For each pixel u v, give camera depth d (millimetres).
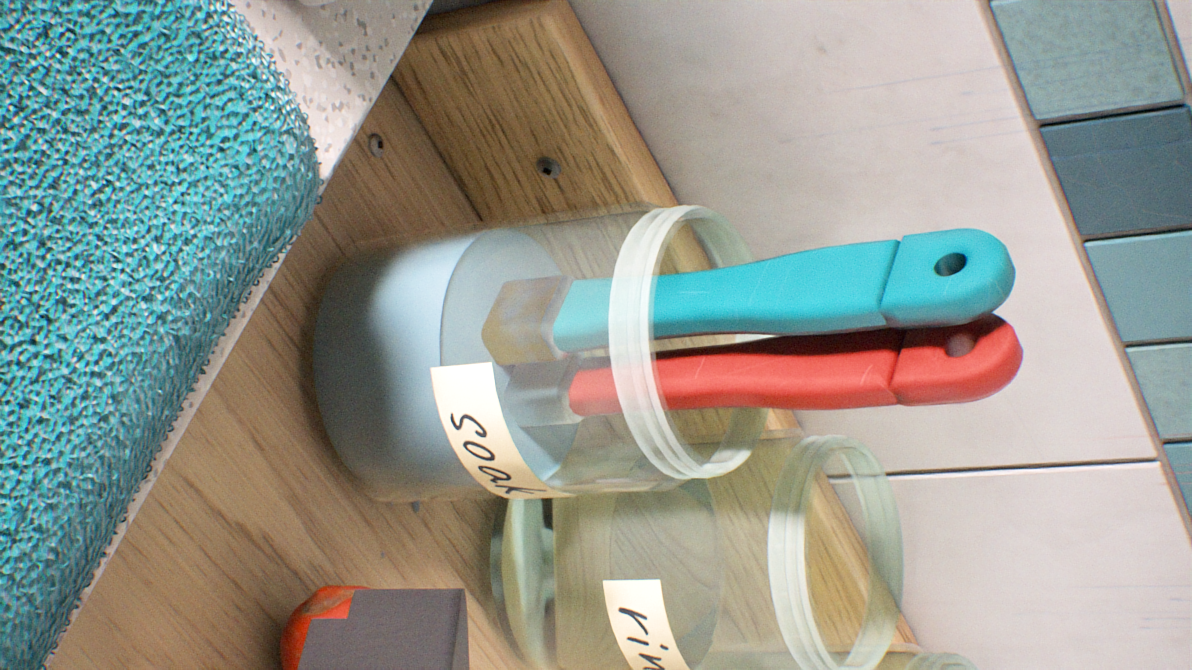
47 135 462
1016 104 635
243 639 608
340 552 650
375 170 681
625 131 684
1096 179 646
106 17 477
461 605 94
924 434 764
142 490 507
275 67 524
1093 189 649
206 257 499
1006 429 747
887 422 766
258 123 511
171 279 488
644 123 691
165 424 492
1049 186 655
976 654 857
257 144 511
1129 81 613
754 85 663
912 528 808
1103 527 770
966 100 639
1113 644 821
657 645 681
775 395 591
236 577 607
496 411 601
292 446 634
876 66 641
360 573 658
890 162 669
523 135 691
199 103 499
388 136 688
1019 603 821
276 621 621
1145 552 773
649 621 678
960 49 625
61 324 460
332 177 661
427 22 679
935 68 634
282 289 635
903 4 619
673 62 666
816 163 679
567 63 660
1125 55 607
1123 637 816
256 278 523
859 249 581
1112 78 614
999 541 796
